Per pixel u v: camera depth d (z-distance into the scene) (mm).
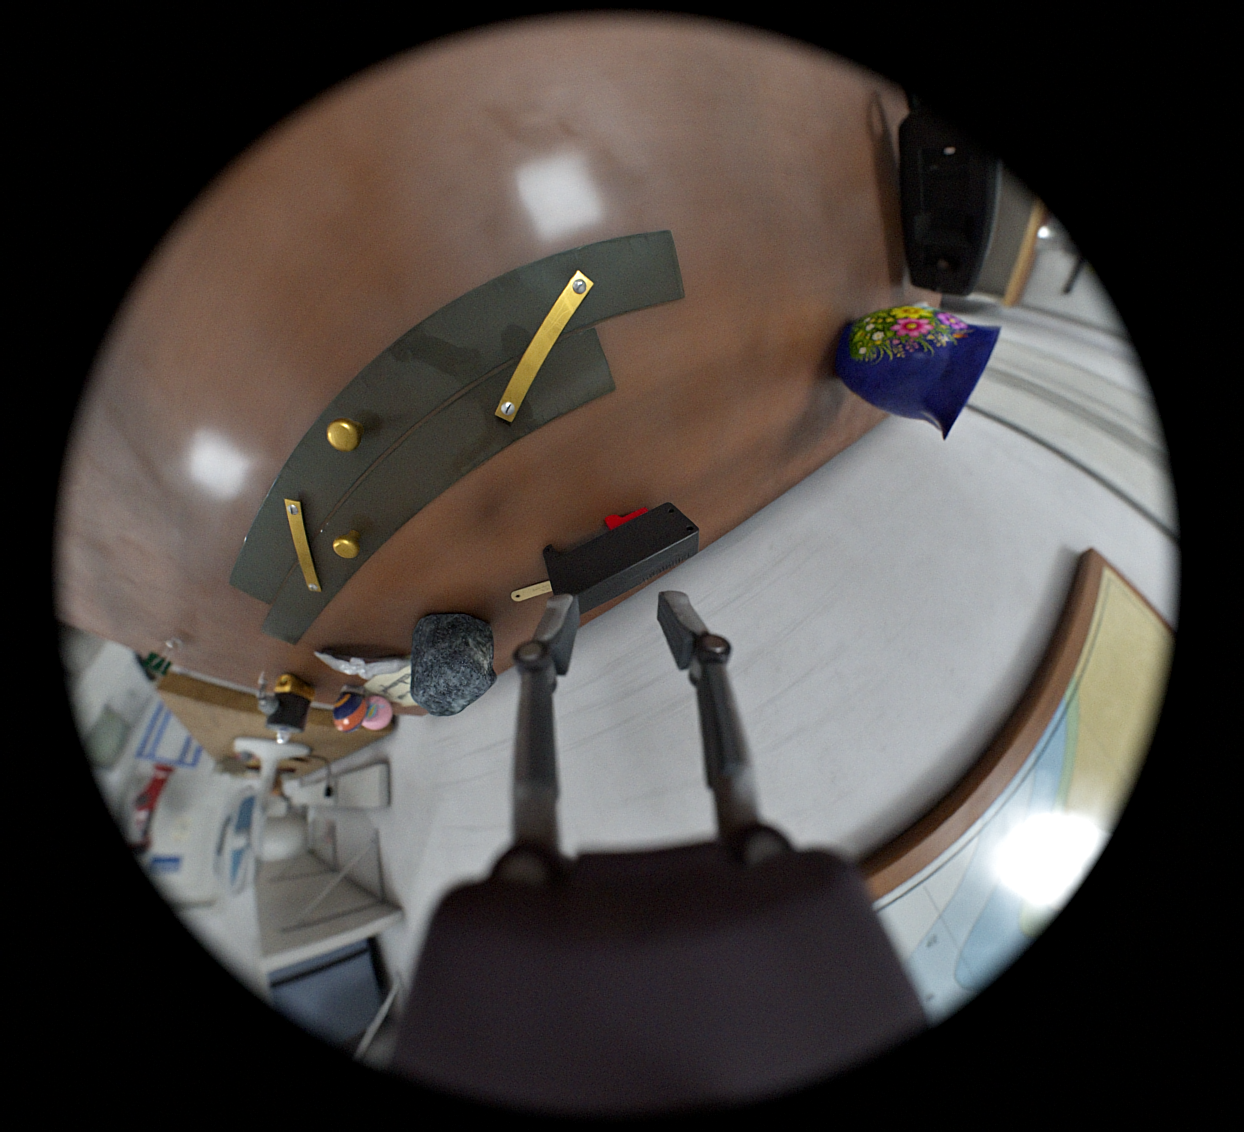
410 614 163
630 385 113
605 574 142
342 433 57
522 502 142
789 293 84
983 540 111
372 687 209
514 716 278
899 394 93
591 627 305
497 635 236
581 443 130
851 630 168
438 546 136
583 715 245
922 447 193
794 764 137
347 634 142
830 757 126
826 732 138
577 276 61
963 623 104
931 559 146
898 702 116
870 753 110
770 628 210
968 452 145
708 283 76
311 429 54
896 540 176
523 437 113
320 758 339
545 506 152
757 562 251
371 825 245
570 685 272
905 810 68
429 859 180
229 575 56
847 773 111
